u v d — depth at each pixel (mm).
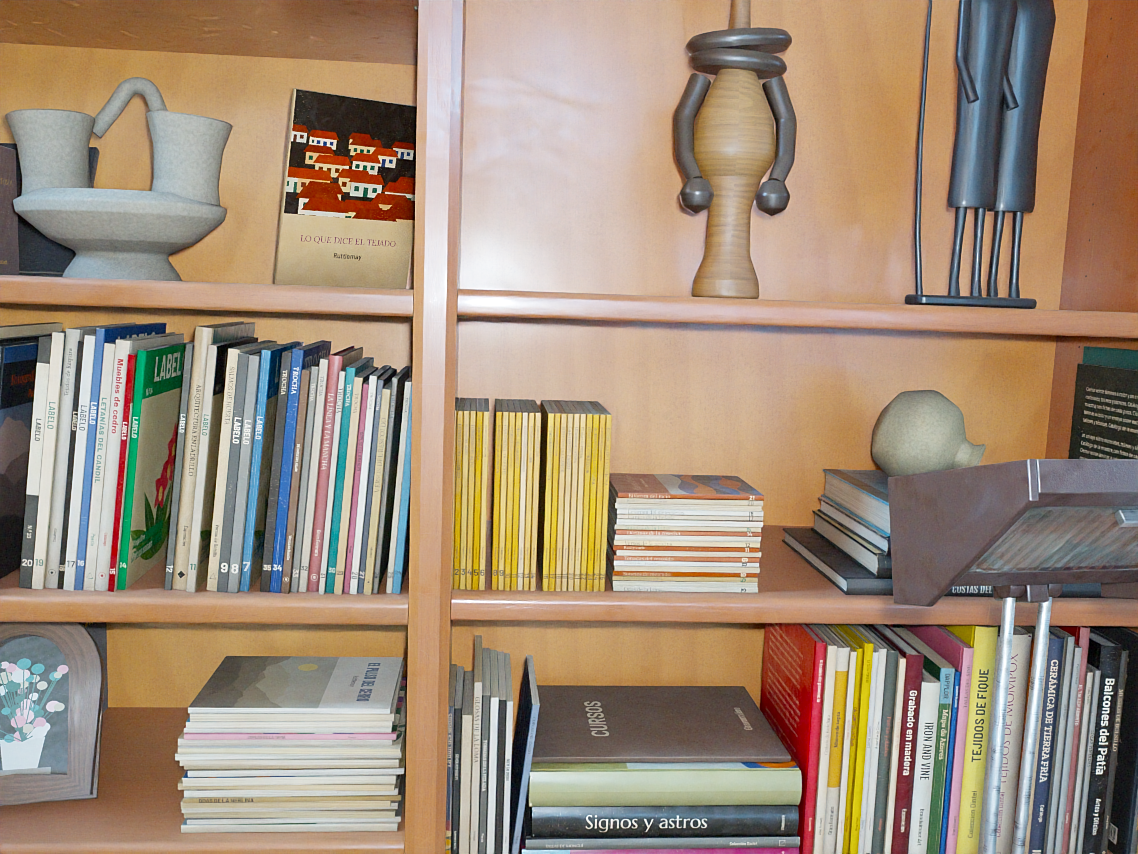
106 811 1210
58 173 1136
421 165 1065
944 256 1516
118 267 1132
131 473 1117
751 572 1184
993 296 1277
